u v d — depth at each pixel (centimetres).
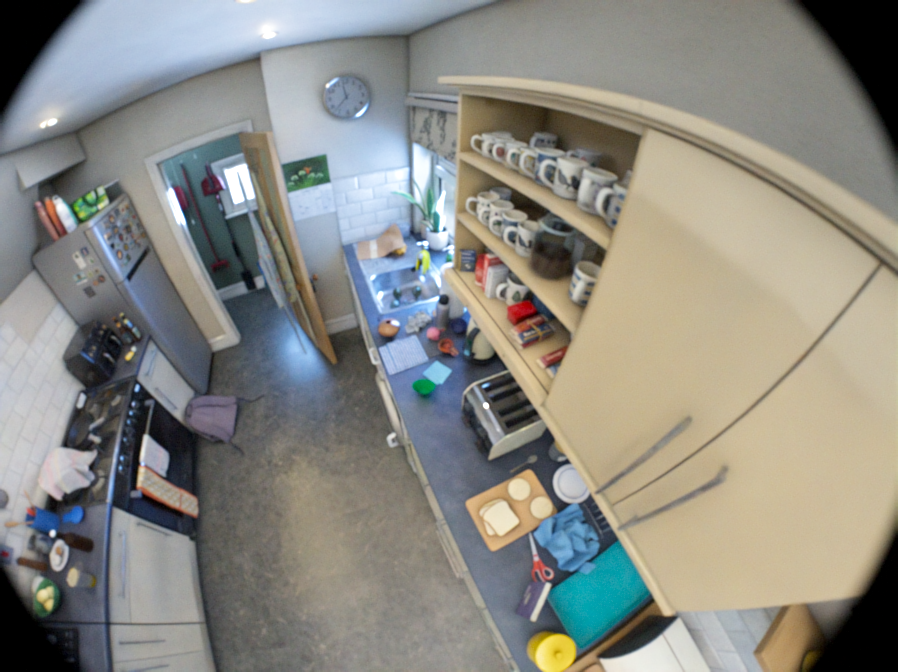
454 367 152.1
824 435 15.2
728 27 22.3
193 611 102.6
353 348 280.7
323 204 205.2
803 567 14.8
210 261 292.9
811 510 15.6
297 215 202.1
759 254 20.3
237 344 281.7
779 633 22.5
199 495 173.1
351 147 183.9
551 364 78.6
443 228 225.1
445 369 150.6
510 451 121.7
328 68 137.9
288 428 221.5
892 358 8.4
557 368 76.5
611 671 54.5
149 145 128.9
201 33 54.1
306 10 65.2
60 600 42.5
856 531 9.9
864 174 14.5
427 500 189.0
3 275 60.4
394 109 174.9
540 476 113.6
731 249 23.4
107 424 114.7
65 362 107.1
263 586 137.6
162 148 136.1
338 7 68.9
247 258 314.5
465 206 92.3
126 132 112.4
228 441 207.7
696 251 27.9
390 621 132.5
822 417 15.5
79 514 73.6
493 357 153.6
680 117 21.1
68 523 68.5
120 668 39.5
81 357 113.0
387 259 219.3
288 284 223.5
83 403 119.6
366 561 158.5
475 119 72.2
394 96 167.9
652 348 38.8
